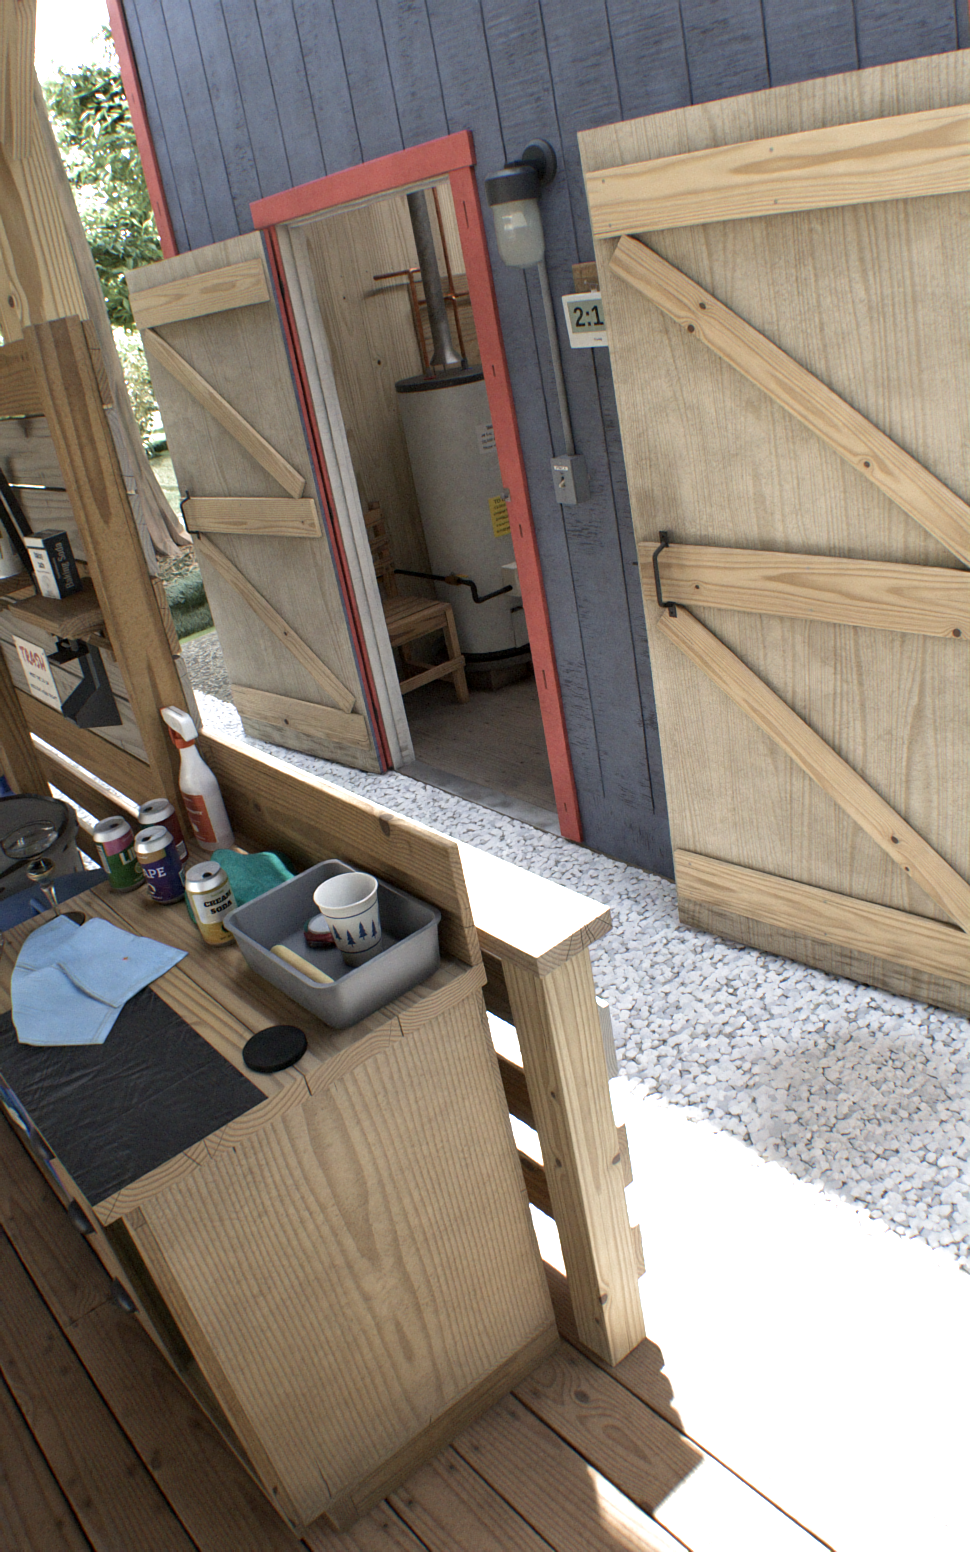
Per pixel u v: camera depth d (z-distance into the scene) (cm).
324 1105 140.8
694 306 218.6
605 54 224.8
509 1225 171.8
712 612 252.5
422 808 398.8
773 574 234.2
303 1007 147.9
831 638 233.0
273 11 301.3
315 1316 148.3
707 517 242.1
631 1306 183.0
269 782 178.8
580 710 328.3
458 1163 160.3
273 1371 145.4
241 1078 135.9
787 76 196.3
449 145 269.4
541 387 285.1
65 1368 200.6
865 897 255.6
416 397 443.1
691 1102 243.7
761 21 194.9
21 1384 198.1
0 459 227.4
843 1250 198.7
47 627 185.0
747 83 203.2
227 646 467.6
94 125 1484.0
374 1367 158.9
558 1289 202.7
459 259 482.5
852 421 206.0
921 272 185.4
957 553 202.5
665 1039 264.9
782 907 273.0
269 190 340.0
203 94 345.9
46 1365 201.7
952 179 172.6
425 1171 156.1
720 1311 191.9
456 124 267.0
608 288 233.0
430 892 150.6
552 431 288.9
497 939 148.7
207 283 369.0
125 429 834.1
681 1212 215.4
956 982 246.6
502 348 288.4
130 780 241.7
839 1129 226.6
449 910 148.5
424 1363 166.4
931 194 176.3
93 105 1419.0
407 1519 164.6
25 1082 141.2
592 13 222.3
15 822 270.8
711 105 197.7
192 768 188.3
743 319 214.3
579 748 336.0
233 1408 142.0
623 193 217.5
